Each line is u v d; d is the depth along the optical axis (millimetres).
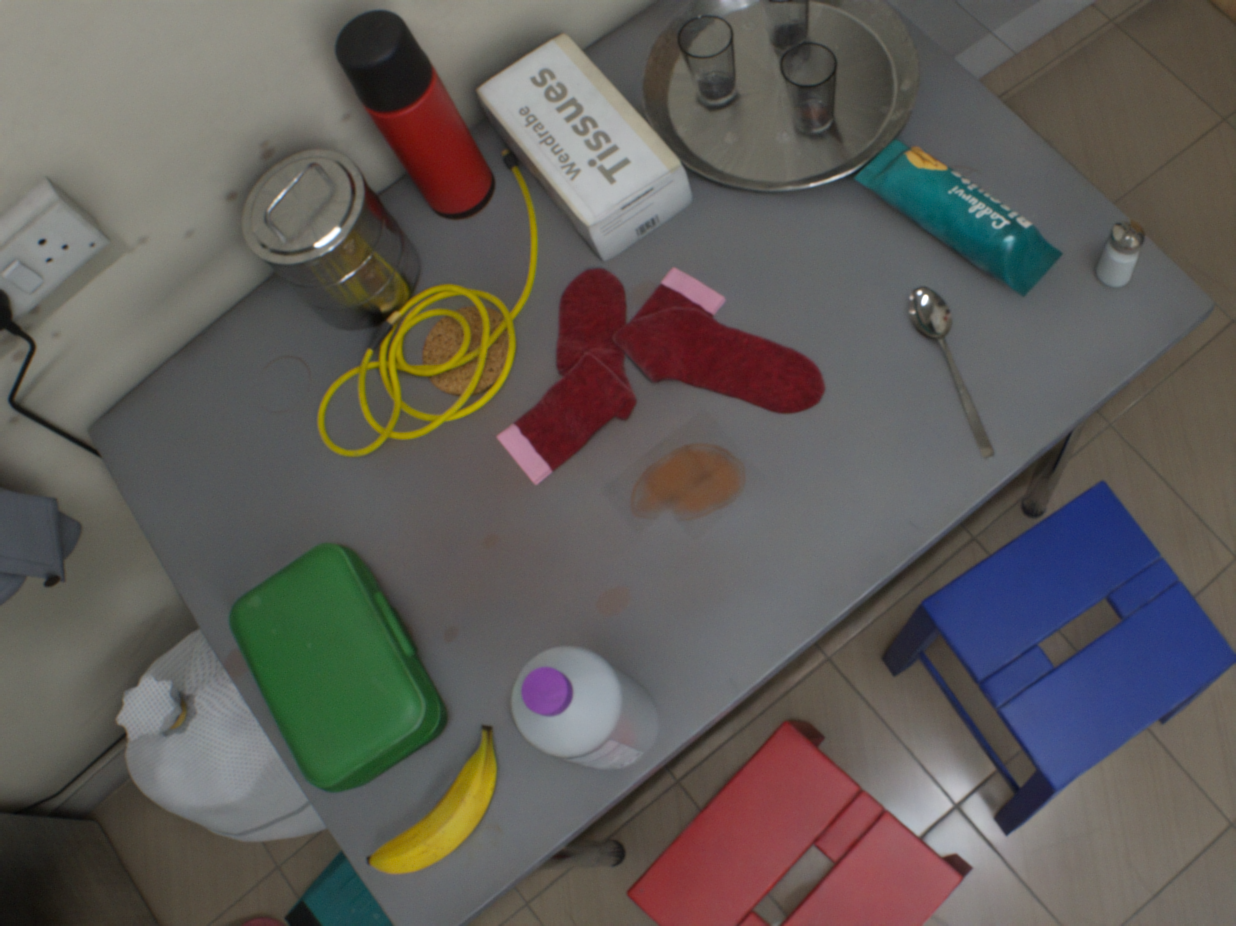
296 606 990
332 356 1136
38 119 816
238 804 1413
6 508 966
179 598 1499
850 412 1106
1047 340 1122
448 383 1118
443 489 1095
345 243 1003
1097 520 1352
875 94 1201
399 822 1012
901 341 1124
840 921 1239
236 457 1110
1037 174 1172
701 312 1125
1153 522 1838
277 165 1020
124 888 1642
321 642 981
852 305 1136
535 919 1694
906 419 1103
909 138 1186
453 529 1084
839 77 1208
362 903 1699
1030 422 1099
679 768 1751
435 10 1041
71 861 1557
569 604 1062
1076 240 1150
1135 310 1129
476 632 1057
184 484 1104
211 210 1037
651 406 1112
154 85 878
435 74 1000
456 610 1063
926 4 2117
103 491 1223
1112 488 1854
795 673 1786
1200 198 1993
